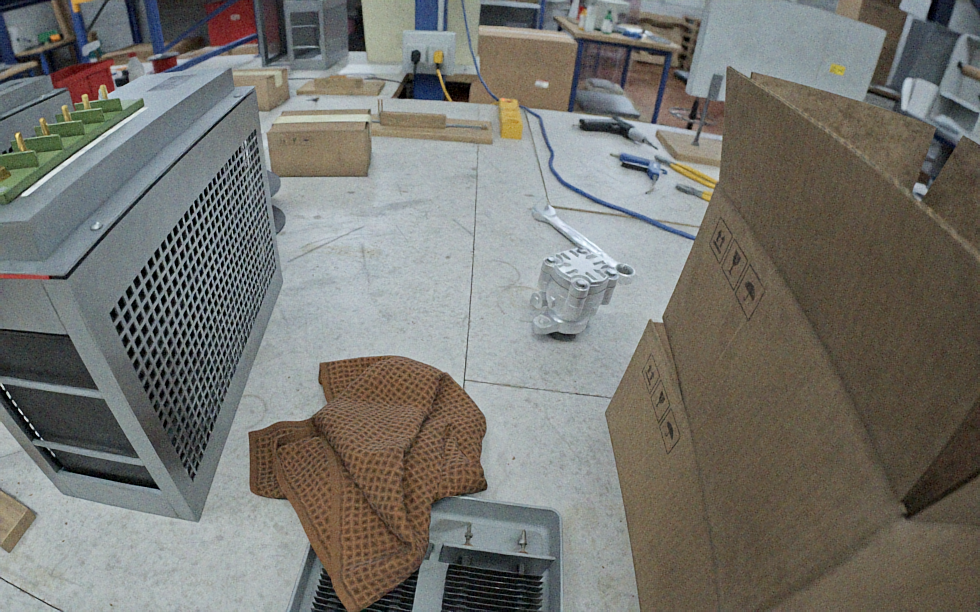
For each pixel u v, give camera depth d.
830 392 0.172
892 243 0.126
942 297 0.099
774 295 0.235
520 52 2.984
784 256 0.224
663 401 0.377
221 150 0.467
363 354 0.616
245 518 0.443
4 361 0.328
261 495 0.456
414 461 0.425
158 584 0.387
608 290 0.555
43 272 0.248
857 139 0.265
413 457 0.429
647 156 1.123
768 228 0.243
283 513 0.447
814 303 0.192
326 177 1.049
